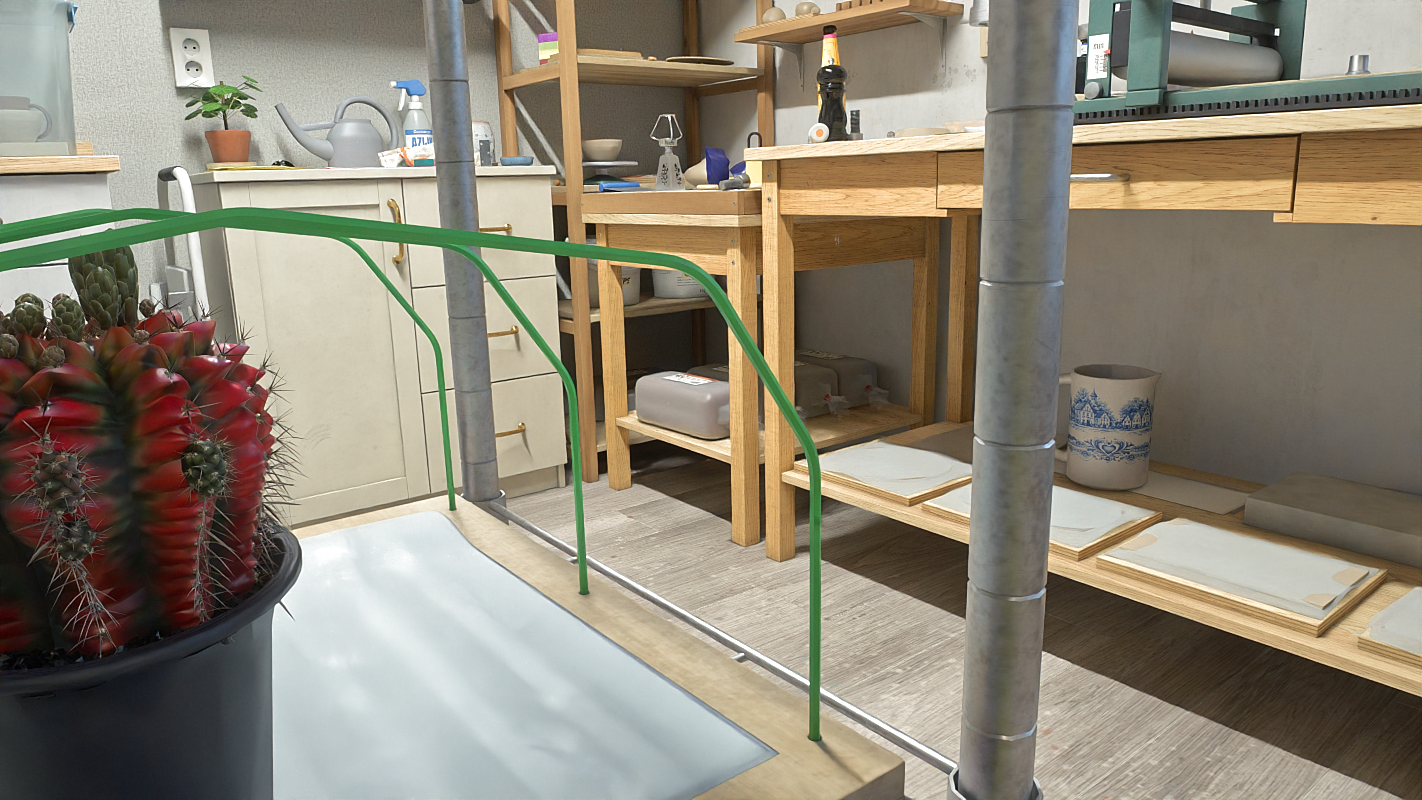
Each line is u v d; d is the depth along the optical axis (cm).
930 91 231.4
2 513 21.1
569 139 235.0
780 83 272.8
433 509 57.9
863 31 243.3
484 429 63.9
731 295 197.2
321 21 232.1
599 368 299.2
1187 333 190.2
